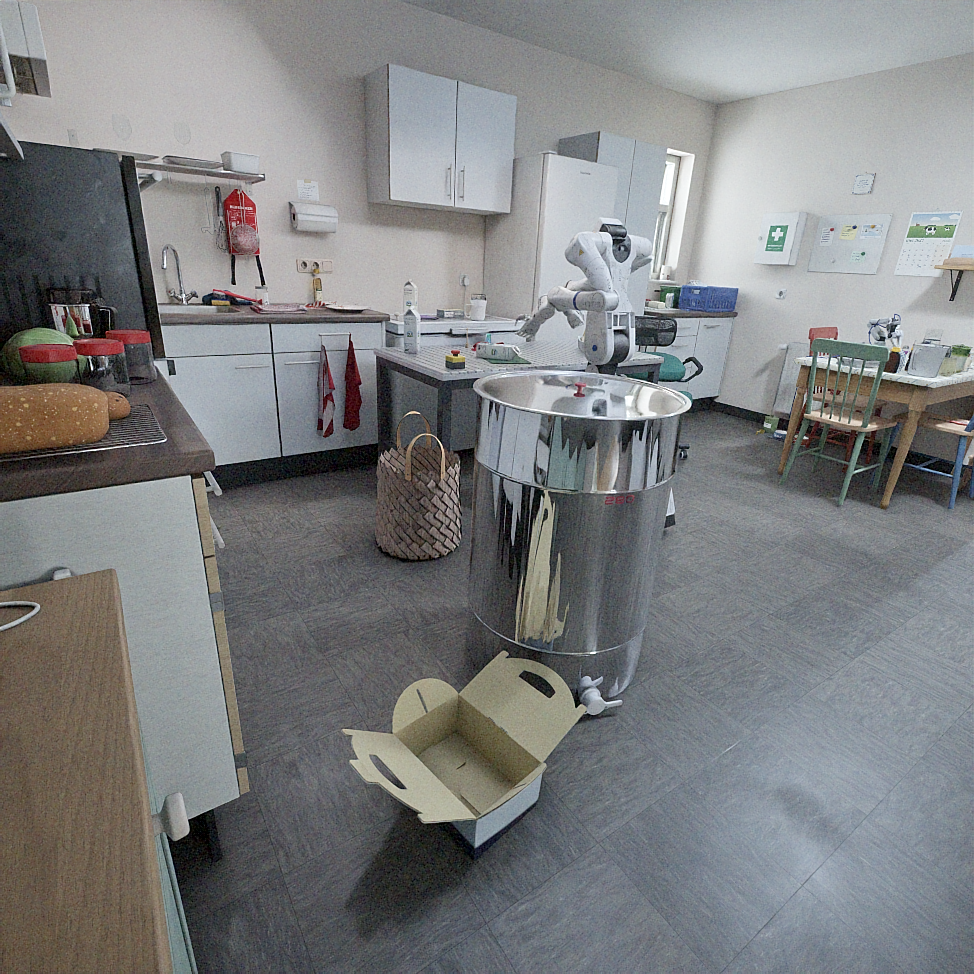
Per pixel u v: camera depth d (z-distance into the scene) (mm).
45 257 1327
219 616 1008
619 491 1410
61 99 2547
